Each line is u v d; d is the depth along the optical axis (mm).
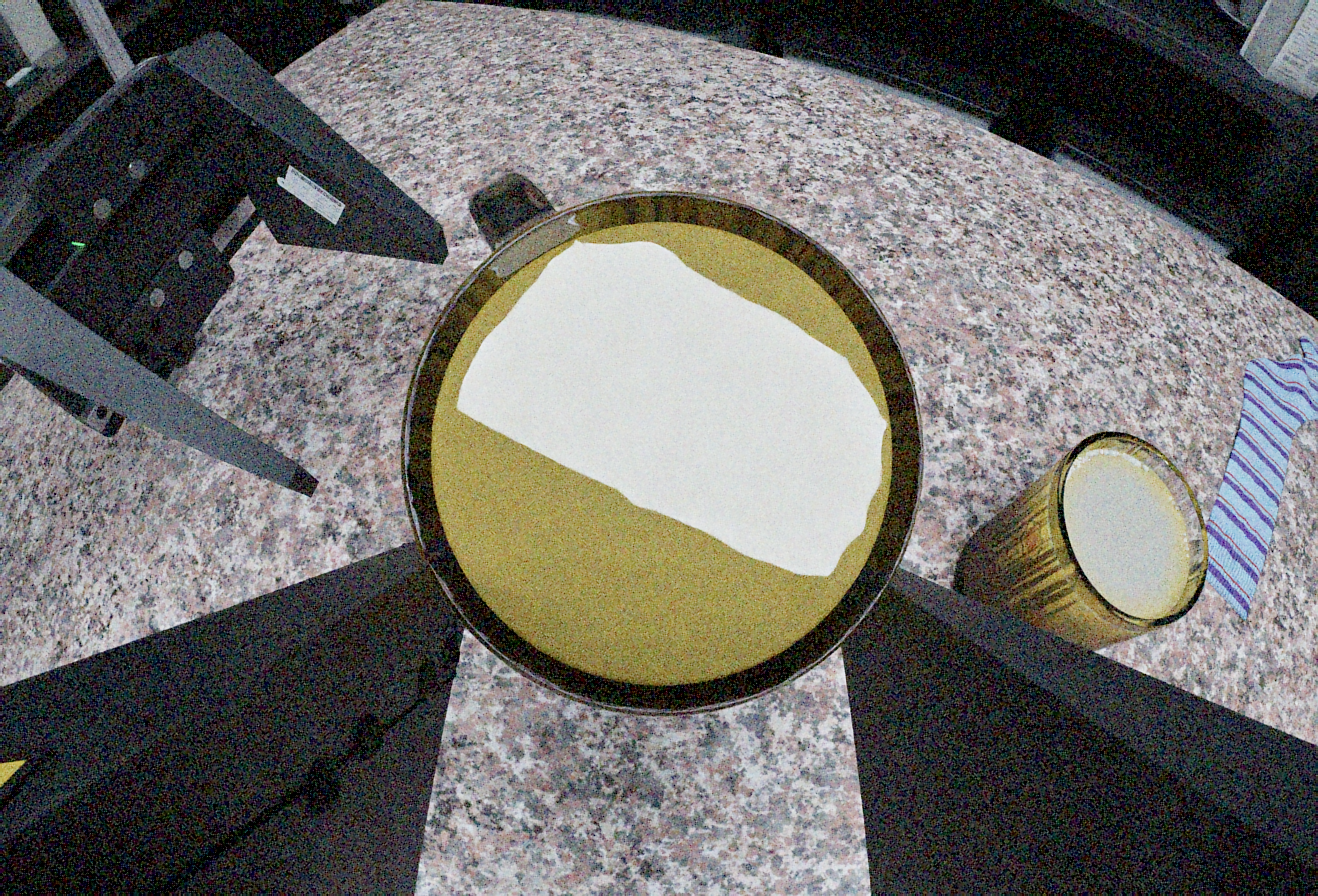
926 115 467
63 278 105
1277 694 228
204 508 290
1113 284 375
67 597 257
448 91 483
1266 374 336
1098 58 708
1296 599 255
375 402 323
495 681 254
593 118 451
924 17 815
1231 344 352
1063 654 55
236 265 383
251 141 136
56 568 265
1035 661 53
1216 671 240
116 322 126
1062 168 442
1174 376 336
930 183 417
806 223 390
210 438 114
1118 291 371
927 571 277
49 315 90
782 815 226
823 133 443
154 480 297
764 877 212
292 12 820
